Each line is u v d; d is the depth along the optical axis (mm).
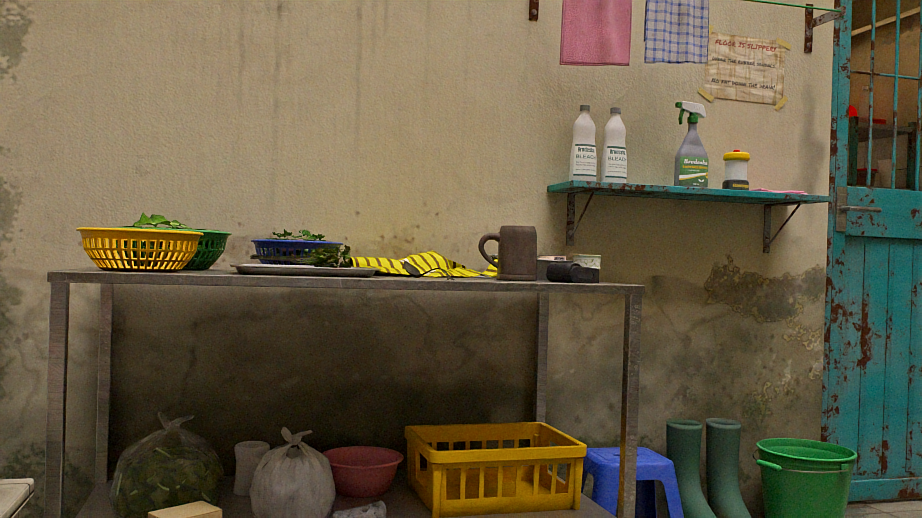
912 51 4457
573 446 1942
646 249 2522
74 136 2082
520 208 2409
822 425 2712
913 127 4395
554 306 2442
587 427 2475
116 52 2106
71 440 2088
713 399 2591
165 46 2138
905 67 4501
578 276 1831
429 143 2333
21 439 2057
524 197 2412
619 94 2491
